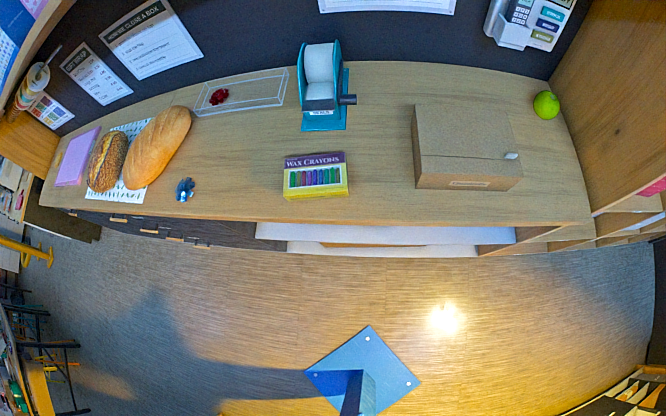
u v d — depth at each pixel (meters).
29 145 0.602
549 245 1.054
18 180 0.906
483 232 0.802
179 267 1.435
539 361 0.961
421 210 0.454
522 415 0.853
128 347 1.280
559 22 0.302
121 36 0.413
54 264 1.660
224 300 1.334
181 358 1.234
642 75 0.163
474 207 0.441
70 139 0.759
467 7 0.388
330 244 1.148
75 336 1.341
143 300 1.390
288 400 1.106
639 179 0.230
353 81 0.573
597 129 0.348
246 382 1.160
